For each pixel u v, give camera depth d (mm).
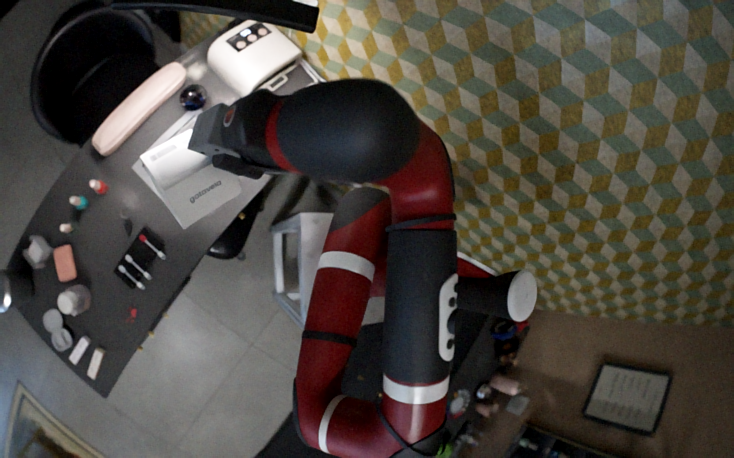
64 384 792
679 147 307
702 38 138
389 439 301
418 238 307
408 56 609
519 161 660
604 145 452
